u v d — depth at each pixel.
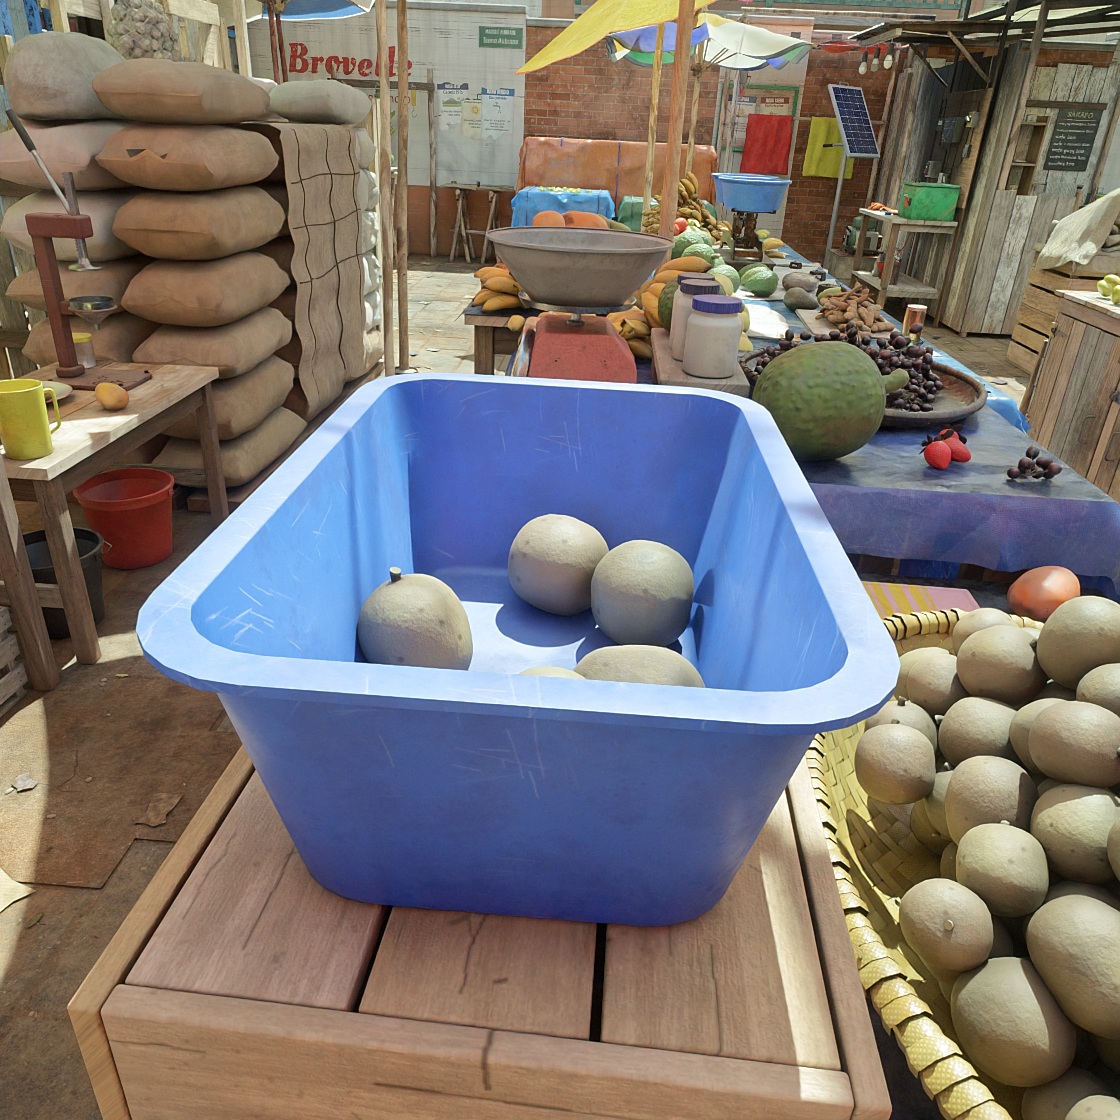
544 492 0.573
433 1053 0.288
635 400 0.552
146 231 2.759
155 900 0.338
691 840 0.298
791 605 0.348
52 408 2.378
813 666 0.309
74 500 3.172
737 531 0.466
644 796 0.285
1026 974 0.486
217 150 2.753
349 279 4.129
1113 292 3.525
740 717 0.245
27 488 2.054
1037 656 0.648
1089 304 3.598
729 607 0.447
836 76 8.548
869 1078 0.286
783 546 0.377
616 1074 0.284
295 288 3.704
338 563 0.425
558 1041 0.293
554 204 7.599
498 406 0.558
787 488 0.407
